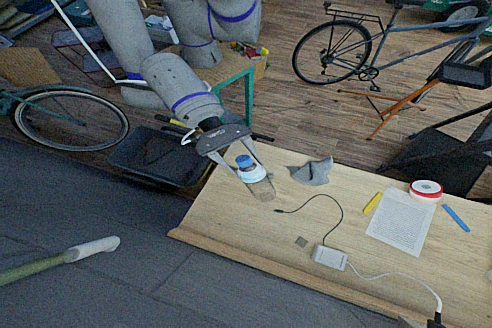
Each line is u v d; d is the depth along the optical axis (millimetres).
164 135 1294
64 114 1751
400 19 2408
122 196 763
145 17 2418
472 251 500
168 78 300
